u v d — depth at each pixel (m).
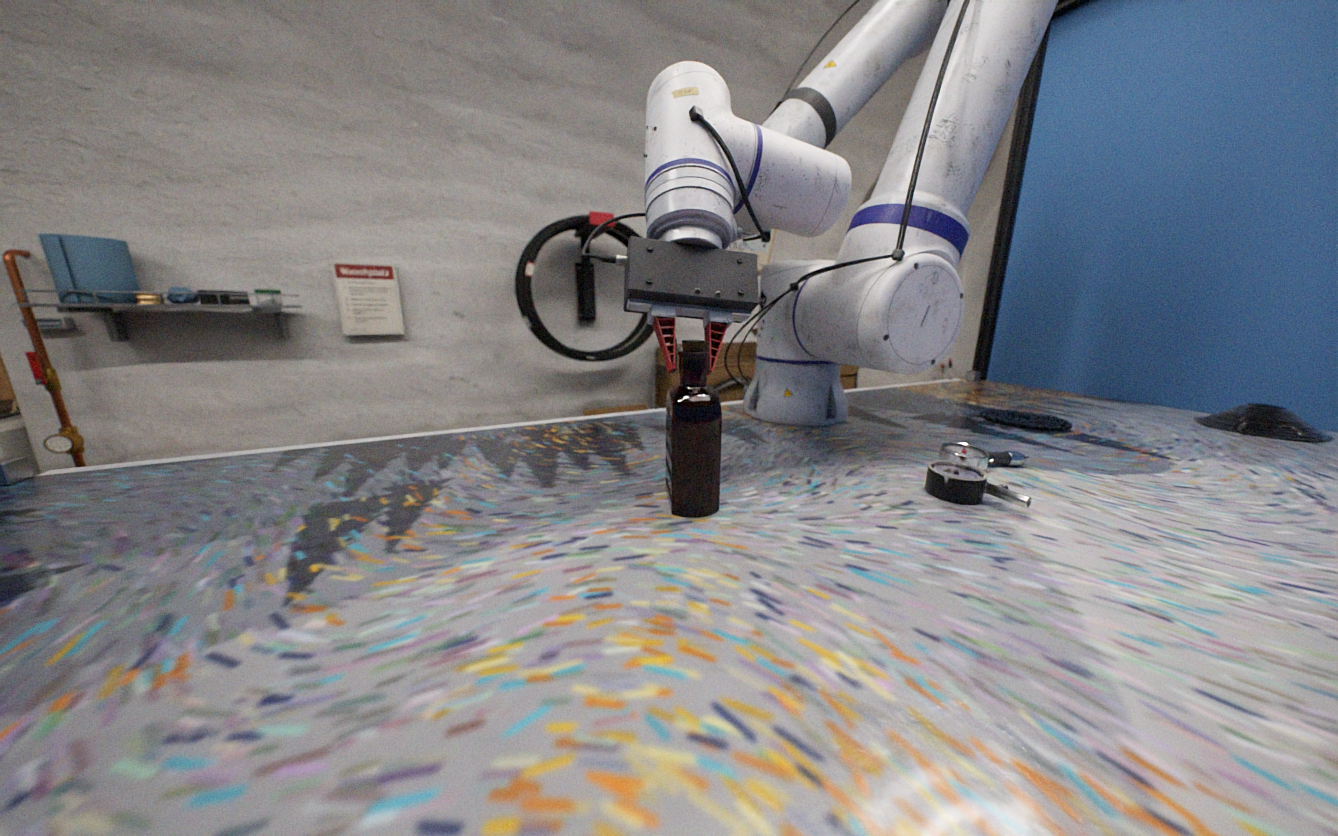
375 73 1.545
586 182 2.052
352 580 0.300
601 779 0.175
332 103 1.561
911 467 0.525
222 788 0.171
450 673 0.225
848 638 0.251
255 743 0.188
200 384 1.660
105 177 1.433
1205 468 0.531
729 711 0.205
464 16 1.488
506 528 0.372
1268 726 0.200
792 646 0.245
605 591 0.291
